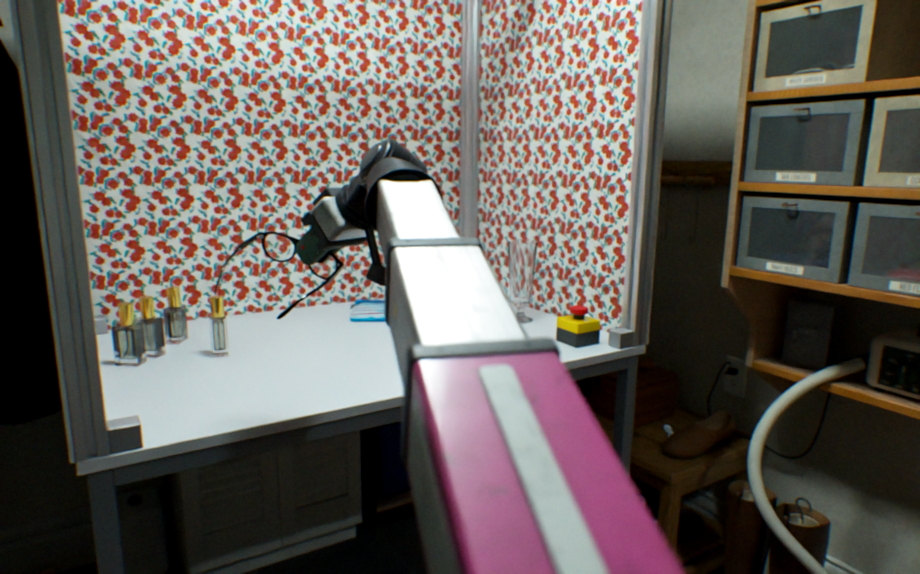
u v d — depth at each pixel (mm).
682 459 1688
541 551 291
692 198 1964
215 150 1499
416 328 455
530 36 1599
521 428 356
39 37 723
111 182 1395
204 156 1488
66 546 1894
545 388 394
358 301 1675
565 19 1487
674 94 1979
